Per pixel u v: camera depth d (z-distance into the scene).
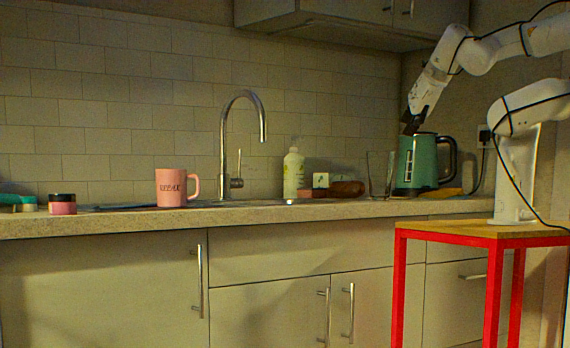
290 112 2.473
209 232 1.664
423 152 2.435
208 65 2.240
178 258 1.625
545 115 1.677
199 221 1.607
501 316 2.476
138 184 2.165
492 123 1.755
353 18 2.165
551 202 2.360
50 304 1.456
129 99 2.097
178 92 2.192
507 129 1.739
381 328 2.097
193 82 2.218
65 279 1.466
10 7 1.843
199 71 2.224
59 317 1.473
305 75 2.485
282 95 2.439
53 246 1.437
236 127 2.347
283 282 1.832
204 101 2.254
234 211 1.661
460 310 2.322
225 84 2.291
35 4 1.881
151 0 2.091
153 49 2.114
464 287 2.313
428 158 2.440
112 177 2.108
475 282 2.346
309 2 2.051
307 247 1.861
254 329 1.800
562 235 1.694
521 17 2.353
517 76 2.398
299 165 2.399
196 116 2.246
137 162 2.150
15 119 1.904
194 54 2.202
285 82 2.437
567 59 2.242
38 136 1.951
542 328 2.455
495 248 1.623
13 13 1.850
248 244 1.741
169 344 1.652
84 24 1.972
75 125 2.010
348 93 2.623
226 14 2.256
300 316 1.890
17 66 1.882
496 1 2.415
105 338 1.547
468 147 2.593
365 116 2.697
